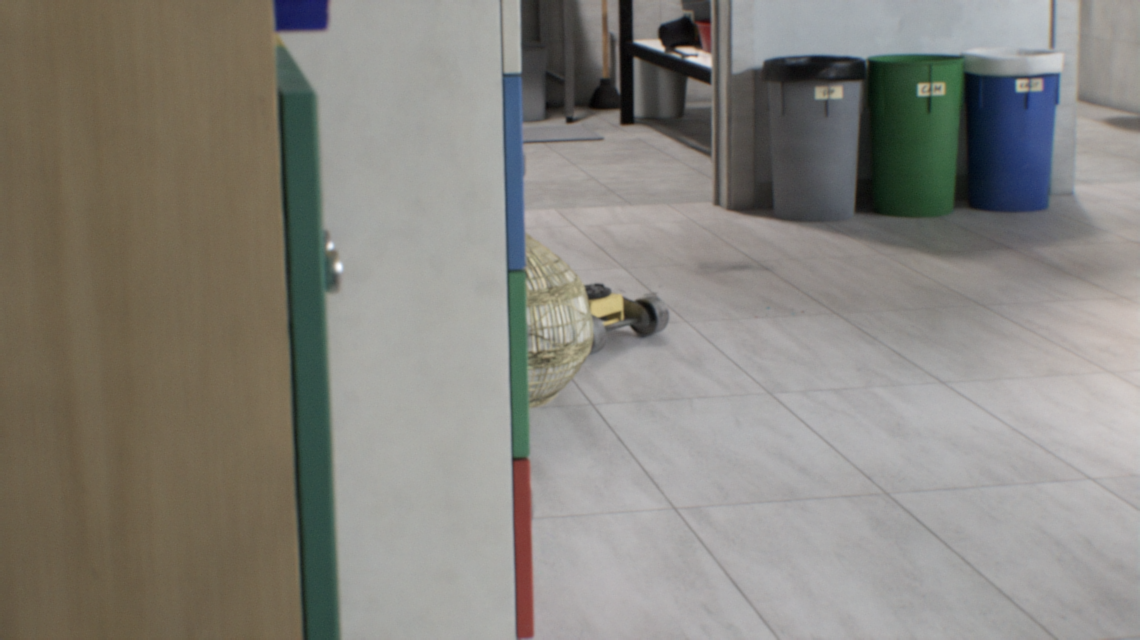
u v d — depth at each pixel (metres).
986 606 2.515
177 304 1.029
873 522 2.851
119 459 1.039
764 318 4.190
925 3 5.559
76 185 1.010
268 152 1.023
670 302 4.367
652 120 7.700
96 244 1.017
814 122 5.289
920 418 3.393
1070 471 3.076
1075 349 3.864
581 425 3.390
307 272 1.040
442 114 2.040
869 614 2.495
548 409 3.498
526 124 7.650
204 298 1.031
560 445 3.272
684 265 4.784
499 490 2.125
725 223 5.358
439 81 2.033
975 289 4.442
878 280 4.562
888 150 5.376
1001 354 3.835
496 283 2.082
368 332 2.069
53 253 1.014
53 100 1.000
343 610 2.121
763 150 5.559
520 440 2.121
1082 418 3.374
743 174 5.549
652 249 5.000
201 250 1.026
